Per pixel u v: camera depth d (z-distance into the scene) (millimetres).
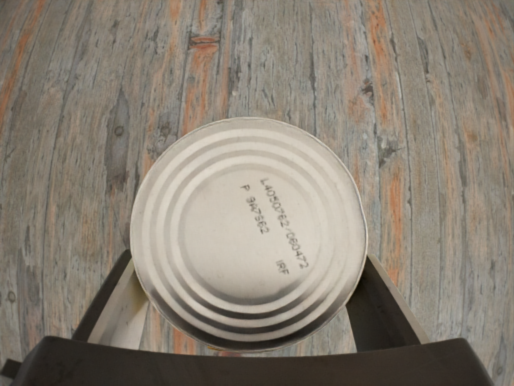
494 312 212
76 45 229
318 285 111
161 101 224
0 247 199
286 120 227
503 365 205
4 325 189
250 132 118
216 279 109
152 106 223
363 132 229
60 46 228
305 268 111
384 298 99
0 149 211
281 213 114
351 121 230
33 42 228
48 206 207
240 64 232
